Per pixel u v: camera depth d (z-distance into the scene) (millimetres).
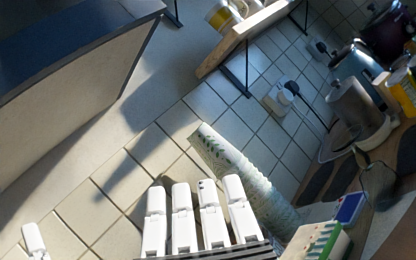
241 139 779
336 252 407
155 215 199
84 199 516
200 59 843
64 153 541
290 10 1155
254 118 837
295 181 814
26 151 415
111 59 430
